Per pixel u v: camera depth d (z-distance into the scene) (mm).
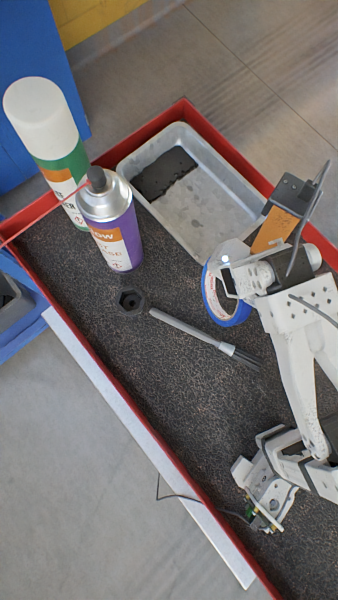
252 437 435
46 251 491
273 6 1849
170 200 522
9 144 1261
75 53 1608
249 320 478
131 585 1102
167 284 486
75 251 493
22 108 293
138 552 1126
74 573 1103
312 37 1803
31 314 1203
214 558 1133
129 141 517
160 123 538
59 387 1255
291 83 1714
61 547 1120
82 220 465
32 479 1168
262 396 450
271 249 239
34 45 1059
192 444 429
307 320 199
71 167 355
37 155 330
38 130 295
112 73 1673
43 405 1235
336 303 202
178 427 434
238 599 1107
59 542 1123
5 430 1206
